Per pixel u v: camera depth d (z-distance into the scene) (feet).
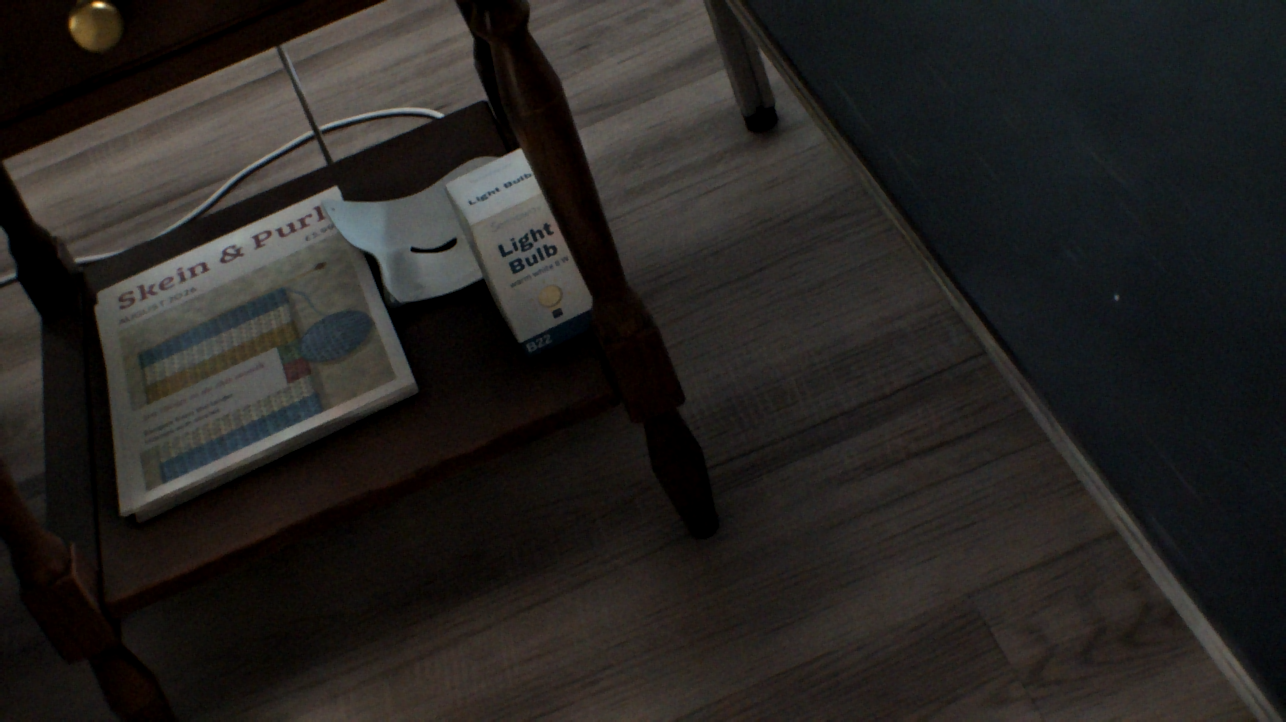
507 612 4.757
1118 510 3.457
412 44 7.158
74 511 4.679
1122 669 4.069
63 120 3.740
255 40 3.749
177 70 3.743
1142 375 3.609
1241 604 3.146
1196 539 3.276
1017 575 4.350
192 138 7.127
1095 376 3.645
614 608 4.656
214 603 5.117
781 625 4.452
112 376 4.973
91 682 5.029
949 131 4.381
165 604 5.175
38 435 5.966
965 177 4.234
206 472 4.543
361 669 4.762
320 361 4.742
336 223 5.060
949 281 4.055
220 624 5.047
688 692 4.385
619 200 5.968
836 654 4.337
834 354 5.113
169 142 7.159
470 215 4.377
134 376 4.942
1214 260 3.787
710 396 5.138
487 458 4.425
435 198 5.162
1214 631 3.176
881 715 4.171
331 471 4.491
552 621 4.686
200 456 4.597
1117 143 4.161
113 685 4.516
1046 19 4.604
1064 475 4.536
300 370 4.739
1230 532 3.265
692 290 5.511
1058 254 3.944
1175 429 3.481
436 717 4.564
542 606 4.736
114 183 7.049
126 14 3.655
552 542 4.897
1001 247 4.016
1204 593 3.185
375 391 4.583
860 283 5.304
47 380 5.157
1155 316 3.719
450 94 6.789
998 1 4.727
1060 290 3.859
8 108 3.696
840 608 4.437
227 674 4.895
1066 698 4.057
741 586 4.583
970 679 4.171
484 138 5.411
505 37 3.878
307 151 6.793
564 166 4.062
